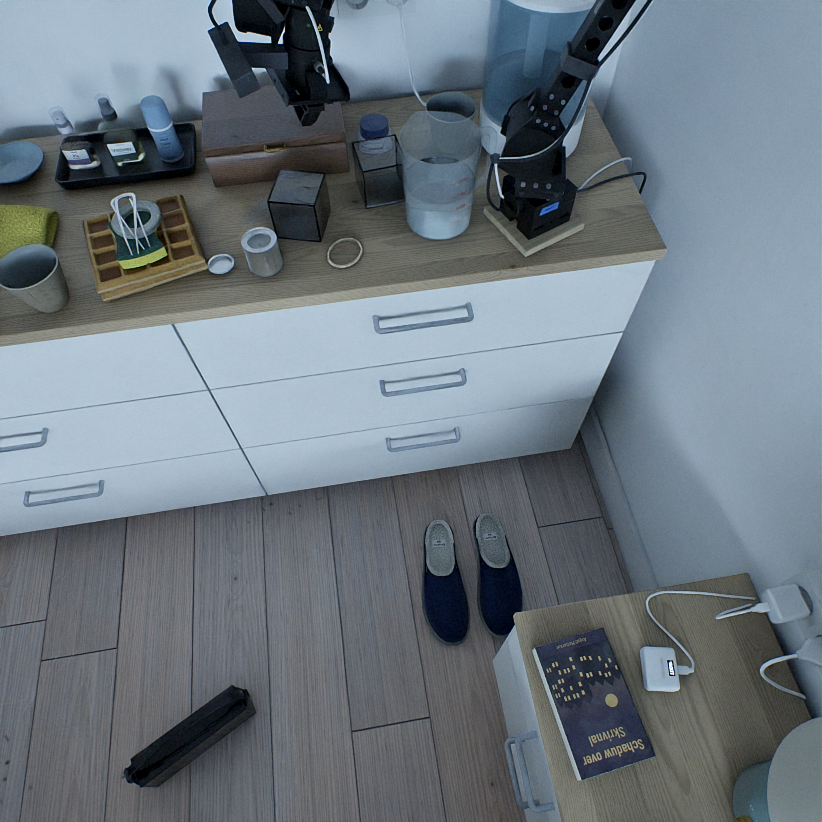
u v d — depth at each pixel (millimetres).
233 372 1119
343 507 1666
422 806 1322
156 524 1647
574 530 1627
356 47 1151
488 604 1482
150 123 1062
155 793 1339
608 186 1091
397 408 1322
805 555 909
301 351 1099
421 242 1028
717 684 932
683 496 1250
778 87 827
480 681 1445
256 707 1422
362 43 1147
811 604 856
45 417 1144
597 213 1058
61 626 1518
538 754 980
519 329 1149
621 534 1573
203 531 1636
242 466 1432
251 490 1548
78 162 1106
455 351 1176
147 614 1530
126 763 1369
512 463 1726
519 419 1455
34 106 1148
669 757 885
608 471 1599
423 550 1595
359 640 1494
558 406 1431
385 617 1520
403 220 1054
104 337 986
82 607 1540
